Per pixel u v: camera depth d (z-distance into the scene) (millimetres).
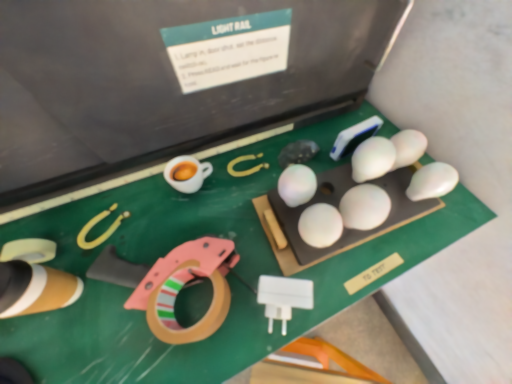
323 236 252
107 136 316
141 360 269
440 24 388
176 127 356
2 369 253
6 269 224
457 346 642
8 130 263
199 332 230
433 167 314
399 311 854
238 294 312
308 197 299
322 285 321
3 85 227
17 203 352
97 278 287
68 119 274
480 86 369
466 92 390
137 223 367
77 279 304
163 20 234
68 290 280
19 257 304
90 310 297
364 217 266
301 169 291
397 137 346
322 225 250
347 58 396
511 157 367
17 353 270
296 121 478
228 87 337
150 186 408
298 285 204
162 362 269
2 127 258
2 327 284
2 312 213
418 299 723
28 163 307
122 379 259
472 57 365
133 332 284
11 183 320
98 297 306
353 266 337
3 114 248
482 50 350
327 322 934
